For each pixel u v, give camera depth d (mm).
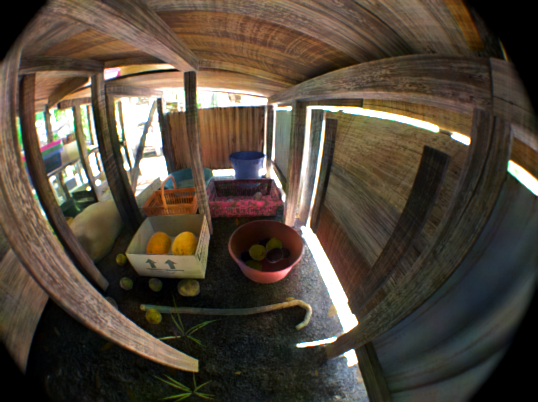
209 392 230
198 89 1018
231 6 134
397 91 139
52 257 58
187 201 1074
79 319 70
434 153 149
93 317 84
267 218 921
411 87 114
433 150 149
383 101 241
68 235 309
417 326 148
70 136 584
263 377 282
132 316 389
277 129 1145
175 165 1330
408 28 59
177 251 578
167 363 178
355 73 210
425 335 116
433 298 133
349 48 177
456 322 70
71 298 66
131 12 76
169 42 216
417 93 109
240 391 243
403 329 177
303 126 607
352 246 417
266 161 1370
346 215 450
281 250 599
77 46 122
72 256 324
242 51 340
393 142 248
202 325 376
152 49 203
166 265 524
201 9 140
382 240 299
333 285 544
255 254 584
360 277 367
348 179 430
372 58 171
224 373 288
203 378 266
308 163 701
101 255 536
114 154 591
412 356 121
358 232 391
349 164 417
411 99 141
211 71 486
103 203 671
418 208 192
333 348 300
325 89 327
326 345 339
